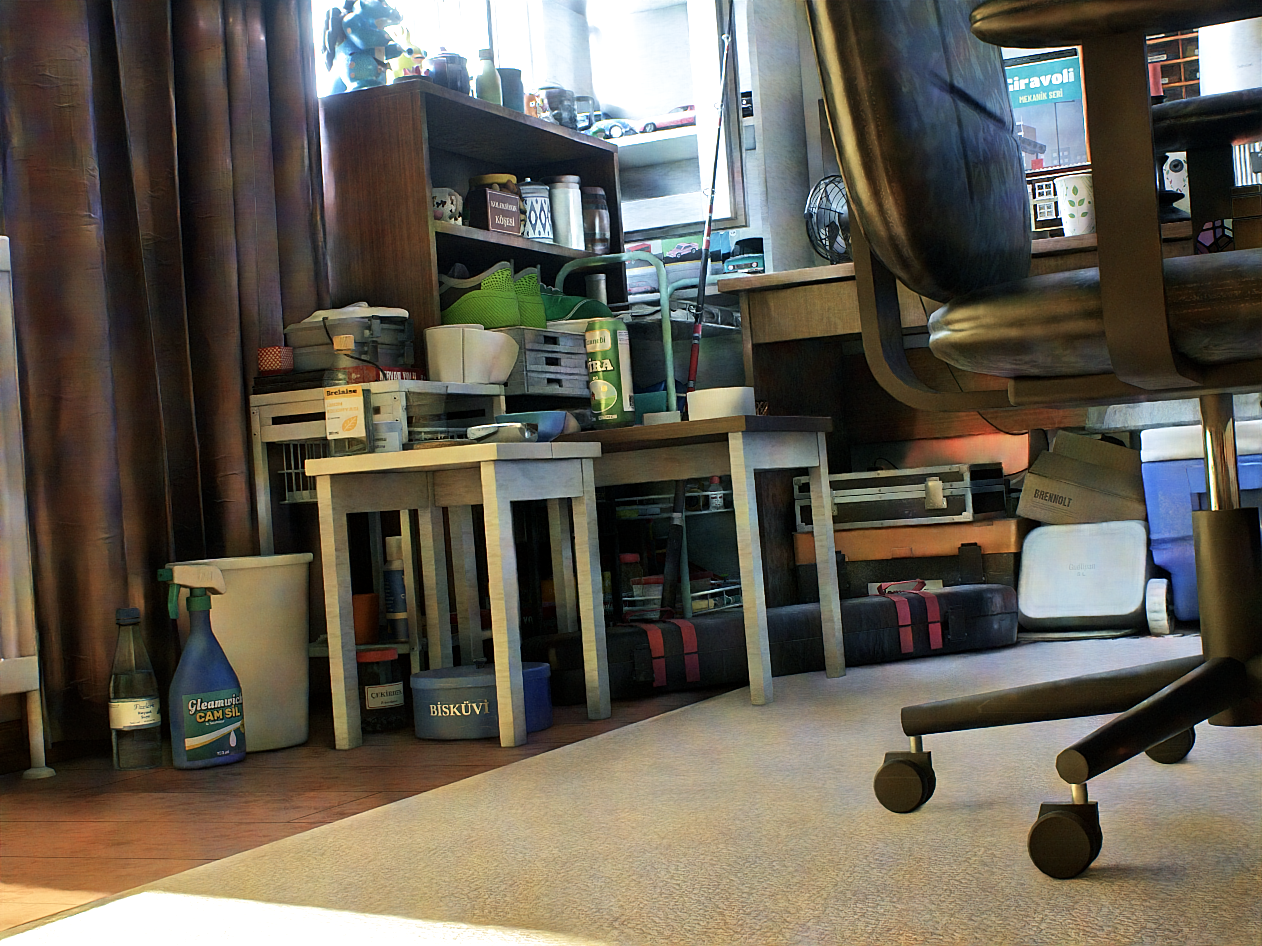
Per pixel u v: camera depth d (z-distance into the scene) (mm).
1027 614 3577
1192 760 1940
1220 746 2020
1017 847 1556
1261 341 1450
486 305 3285
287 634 2682
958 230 1603
